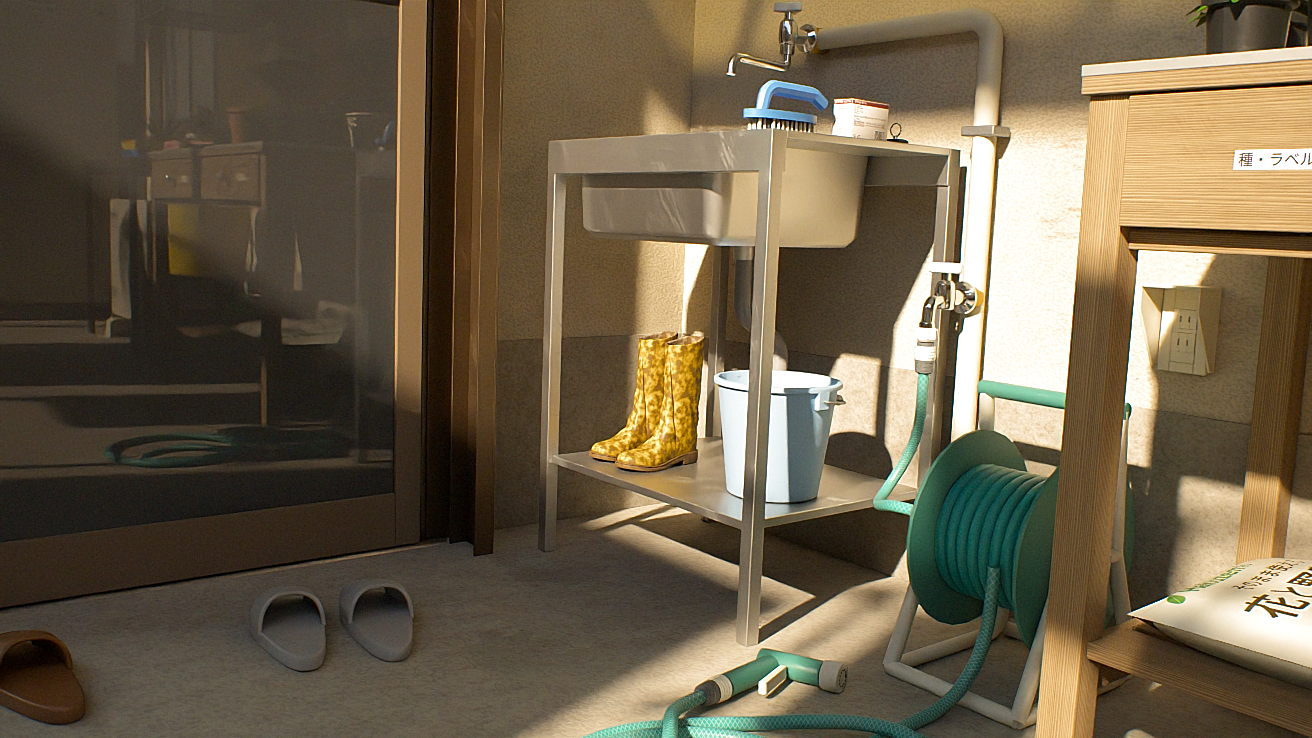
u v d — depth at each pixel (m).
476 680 1.507
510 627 1.707
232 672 1.498
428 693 1.460
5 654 1.470
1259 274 1.503
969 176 1.864
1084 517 1.170
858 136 1.749
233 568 1.889
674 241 1.844
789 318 2.212
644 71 2.328
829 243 1.916
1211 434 1.559
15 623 1.634
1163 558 1.622
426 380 2.105
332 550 1.997
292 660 1.511
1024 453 1.799
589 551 2.113
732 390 1.777
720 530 2.292
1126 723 1.446
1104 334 1.143
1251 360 1.516
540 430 2.271
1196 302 1.558
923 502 1.546
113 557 1.767
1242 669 1.122
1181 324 1.575
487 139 1.964
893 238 1.997
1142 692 1.547
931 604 1.586
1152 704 1.508
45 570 1.707
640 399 2.083
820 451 1.795
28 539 1.691
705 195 1.745
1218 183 1.038
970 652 1.675
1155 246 1.116
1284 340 1.431
